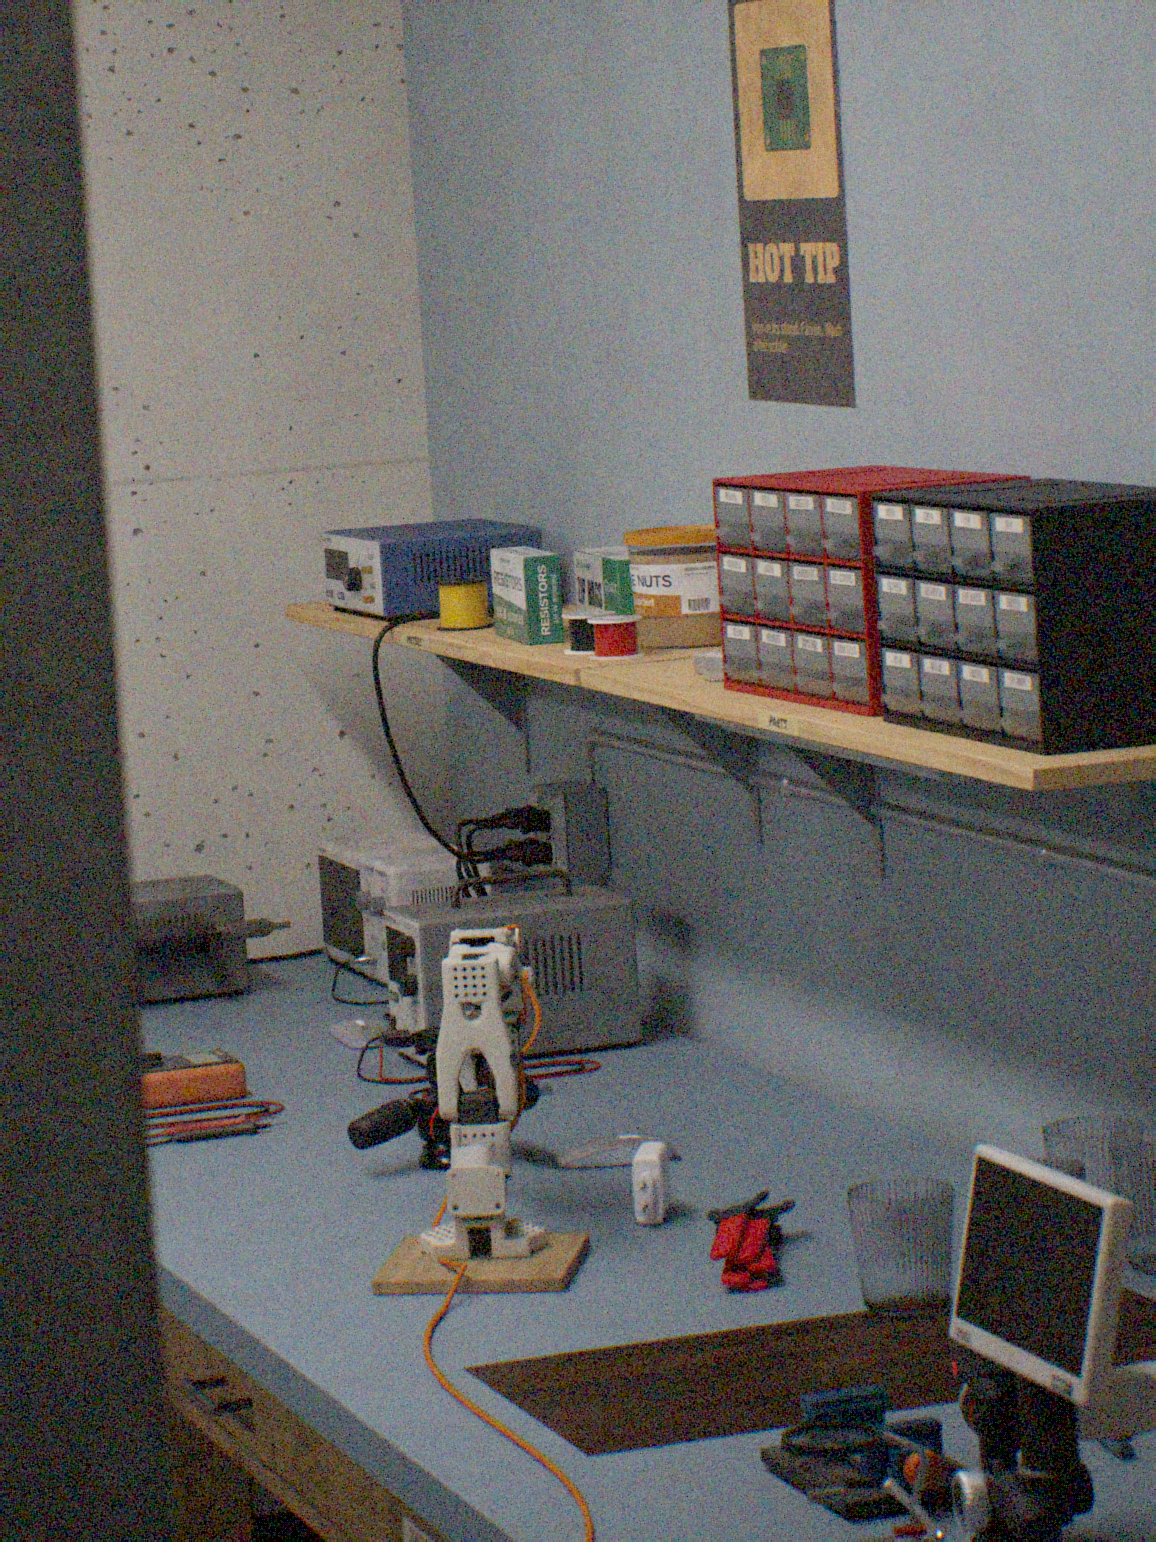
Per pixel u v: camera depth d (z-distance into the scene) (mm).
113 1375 1113
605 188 5131
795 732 4059
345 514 5789
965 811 4329
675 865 5083
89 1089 1109
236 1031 5267
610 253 5132
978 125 4186
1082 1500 3068
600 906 4987
